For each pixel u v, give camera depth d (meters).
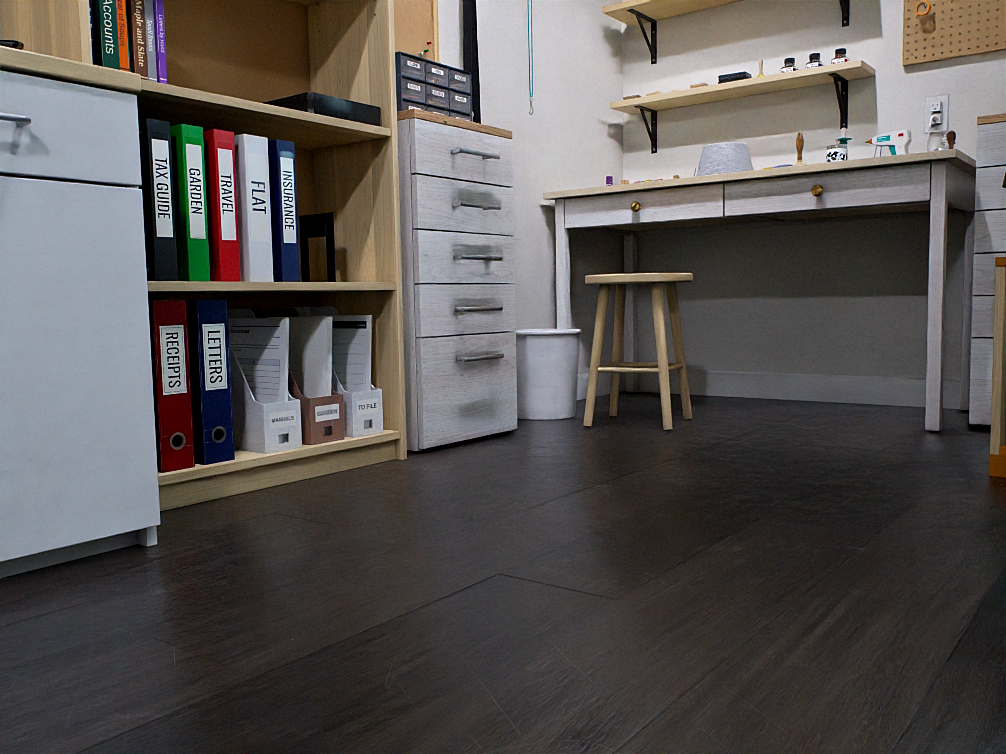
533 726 0.800
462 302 2.315
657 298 2.532
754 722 0.800
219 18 2.020
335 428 2.012
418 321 2.194
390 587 1.196
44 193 1.251
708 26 3.283
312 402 1.956
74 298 1.291
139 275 1.370
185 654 0.981
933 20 2.811
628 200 2.911
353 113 2.012
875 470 1.912
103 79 1.307
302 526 1.533
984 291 2.408
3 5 1.642
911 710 0.818
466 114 2.503
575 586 1.184
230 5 2.042
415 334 2.206
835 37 3.015
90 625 1.077
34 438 1.253
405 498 1.733
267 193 1.822
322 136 2.067
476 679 0.901
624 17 3.357
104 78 1.309
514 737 0.781
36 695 0.885
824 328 3.118
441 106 2.410
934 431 2.409
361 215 2.165
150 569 1.300
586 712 0.825
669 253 3.454
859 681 0.880
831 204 2.521
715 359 3.375
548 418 2.800
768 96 3.170
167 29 1.918
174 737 0.794
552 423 2.722
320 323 2.023
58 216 1.268
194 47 1.972
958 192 2.505
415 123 2.148
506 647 0.984
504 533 1.459
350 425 2.060
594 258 3.399
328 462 1.990
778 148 3.163
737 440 2.341
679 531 1.450
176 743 0.783
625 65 3.502
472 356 2.357
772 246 3.206
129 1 1.675
